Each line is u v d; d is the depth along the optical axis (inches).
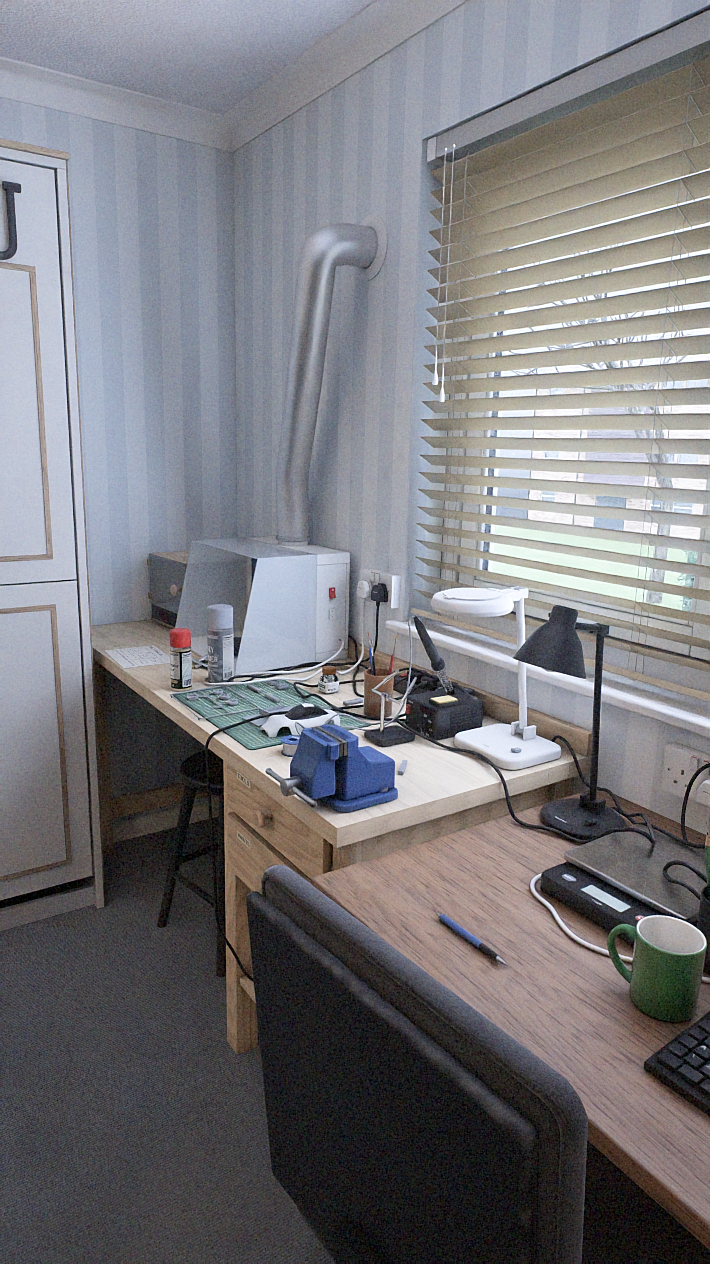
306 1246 56.86
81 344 97.96
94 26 78.41
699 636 61.01
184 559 101.28
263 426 104.59
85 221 95.42
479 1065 25.28
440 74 70.66
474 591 59.65
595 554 63.97
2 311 78.49
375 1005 27.90
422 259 76.16
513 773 60.50
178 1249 56.44
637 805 61.03
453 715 67.00
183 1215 58.93
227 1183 61.55
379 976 29.15
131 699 110.86
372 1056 28.52
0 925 92.09
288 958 32.34
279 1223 58.49
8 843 89.48
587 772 64.50
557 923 45.60
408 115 74.73
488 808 61.13
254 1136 65.77
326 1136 32.96
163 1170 62.52
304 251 77.83
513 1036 36.76
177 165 99.89
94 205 95.60
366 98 79.62
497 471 80.32
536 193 65.71
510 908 46.98
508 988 40.02
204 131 100.30
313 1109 33.42
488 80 66.11
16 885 90.96
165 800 113.79
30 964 86.57
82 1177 61.77
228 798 67.77
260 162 98.04
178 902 98.84
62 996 81.73
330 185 86.32
